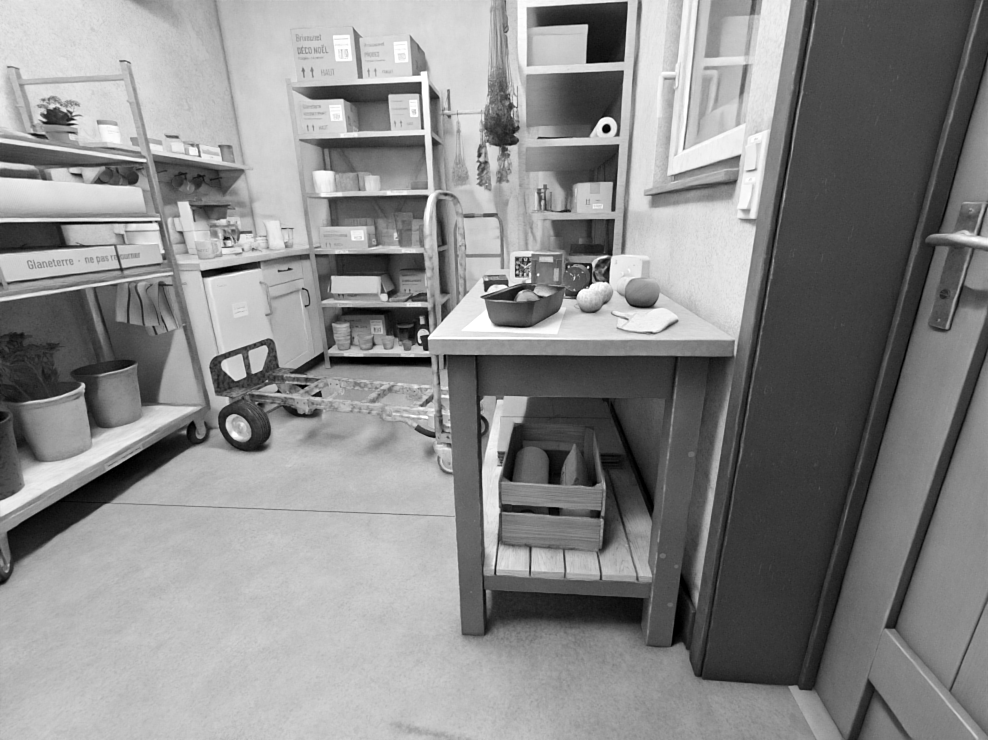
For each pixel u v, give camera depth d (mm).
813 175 757
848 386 862
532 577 1184
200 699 1097
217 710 1072
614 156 2455
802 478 929
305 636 1258
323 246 3293
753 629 1059
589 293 1145
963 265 710
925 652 801
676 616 1277
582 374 1004
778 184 771
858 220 772
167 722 1048
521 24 1888
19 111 2006
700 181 1079
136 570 1510
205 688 1123
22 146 1532
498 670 1154
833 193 763
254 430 2207
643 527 1332
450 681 1129
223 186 3266
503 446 1687
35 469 1776
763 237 810
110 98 2433
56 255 1636
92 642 1252
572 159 2513
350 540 1632
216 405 2494
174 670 1170
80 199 1729
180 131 2913
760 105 854
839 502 939
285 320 3076
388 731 1021
